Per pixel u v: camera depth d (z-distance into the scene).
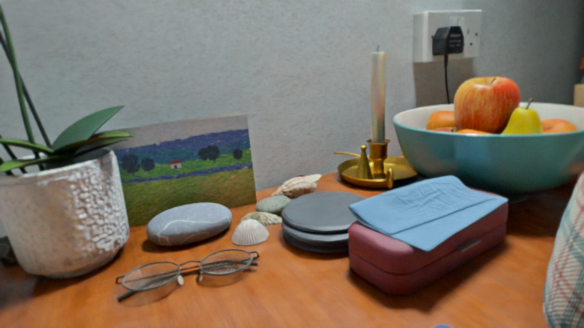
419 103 0.685
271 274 0.323
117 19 0.419
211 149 0.454
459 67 0.715
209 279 0.323
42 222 0.309
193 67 0.471
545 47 0.840
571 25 0.871
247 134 0.463
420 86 0.676
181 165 0.448
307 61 0.550
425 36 0.613
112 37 0.420
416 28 0.628
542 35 0.824
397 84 0.647
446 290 0.282
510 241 0.345
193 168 0.454
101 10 0.409
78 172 0.316
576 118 0.449
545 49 0.842
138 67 0.440
